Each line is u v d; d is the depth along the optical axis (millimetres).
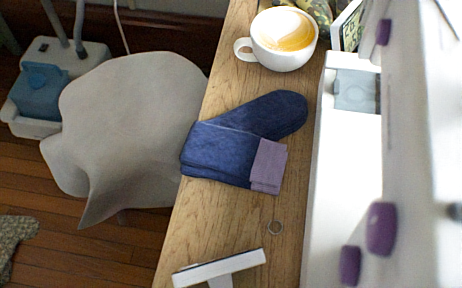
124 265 1308
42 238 1360
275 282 535
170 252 558
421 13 372
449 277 252
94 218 1086
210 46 1593
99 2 1541
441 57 343
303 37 674
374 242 298
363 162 527
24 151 1536
